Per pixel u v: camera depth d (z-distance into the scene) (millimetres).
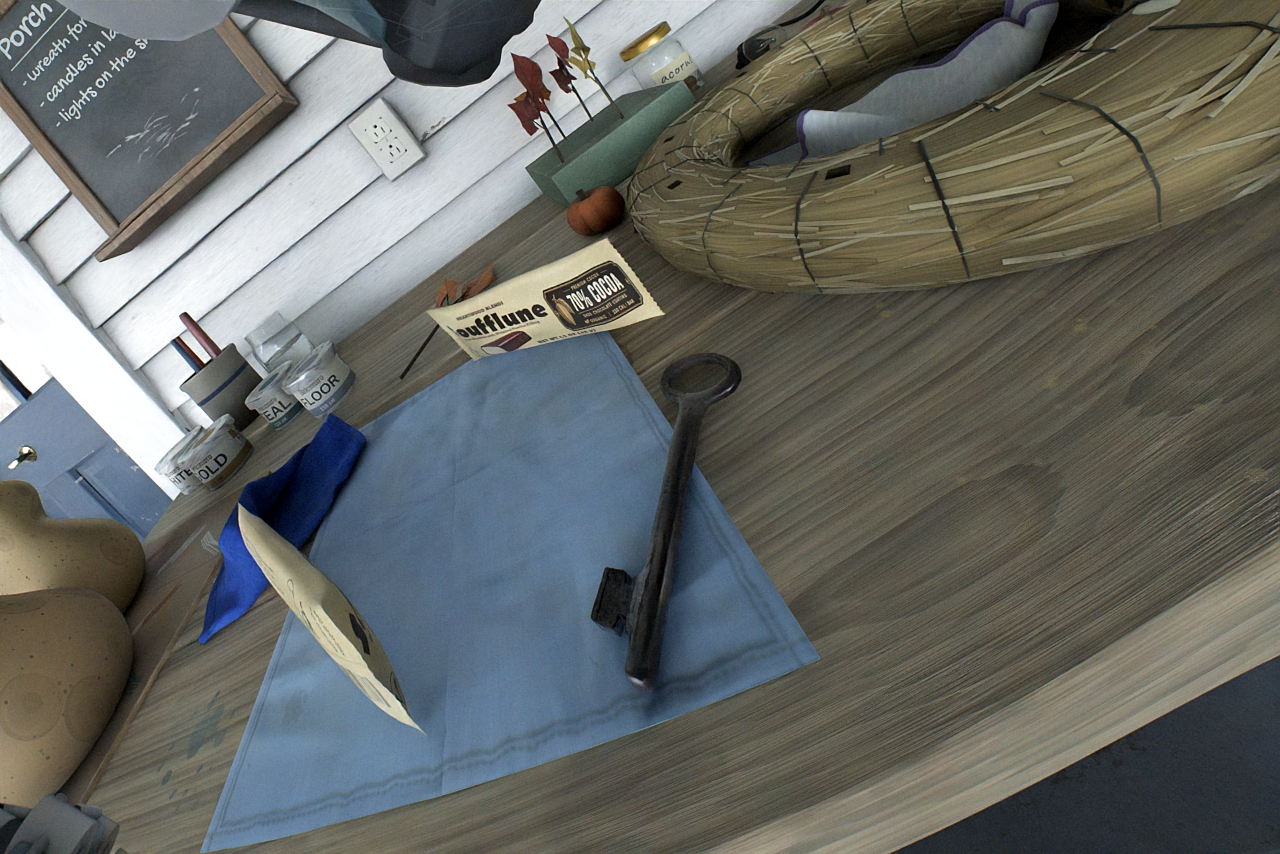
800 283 176
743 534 130
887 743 78
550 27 655
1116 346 102
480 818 109
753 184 205
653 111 460
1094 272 119
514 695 131
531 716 123
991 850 339
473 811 112
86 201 706
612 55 661
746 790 85
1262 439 73
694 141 309
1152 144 101
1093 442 92
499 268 505
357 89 683
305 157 716
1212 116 94
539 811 103
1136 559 74
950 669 80
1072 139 112
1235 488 71
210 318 774
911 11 265
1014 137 123
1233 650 64
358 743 147
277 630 228
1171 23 112
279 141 704
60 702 212
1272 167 91
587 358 257
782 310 193
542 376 272
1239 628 63
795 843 76
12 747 192
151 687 250
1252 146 92
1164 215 104
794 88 318
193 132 687
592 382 236
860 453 127
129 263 755
